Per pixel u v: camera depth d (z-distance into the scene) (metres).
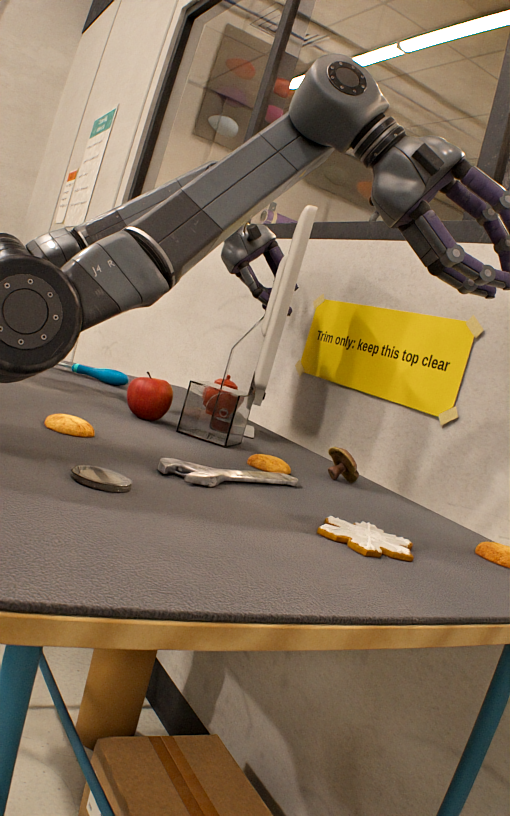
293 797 1.102
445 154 0.699
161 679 1.582
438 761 0.868
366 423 1.138
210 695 1.390
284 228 1.530
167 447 0.831
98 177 3.011
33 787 1.174
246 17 3.582
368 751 0.982
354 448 1.152
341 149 0.732
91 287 0.602
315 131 0.728
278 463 0.864
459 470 0.947
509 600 0.565
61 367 1.347
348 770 1.008
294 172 0.734
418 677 0.933
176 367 1.842
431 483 0.988
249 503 0.664
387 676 0.984
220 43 4.041
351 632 0.432
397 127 0.705
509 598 0.572
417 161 0.689
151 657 1.354
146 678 1.362
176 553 0.461
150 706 1.584
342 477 0.975
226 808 1.014
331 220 5.738
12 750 0.432
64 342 0.573
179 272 0.659
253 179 0.713
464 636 0.491
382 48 3.481
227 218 0.688
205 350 1.710
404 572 0.569
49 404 0.892
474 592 0.563
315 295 1.338
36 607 0.327
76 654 1.726
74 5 4.339
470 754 0.709
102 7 3.988
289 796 1.111
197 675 1.450
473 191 0.717
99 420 0.881
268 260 1.350
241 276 1.335
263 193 0.712
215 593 0.409
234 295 1.632
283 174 0.728
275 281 1.090
